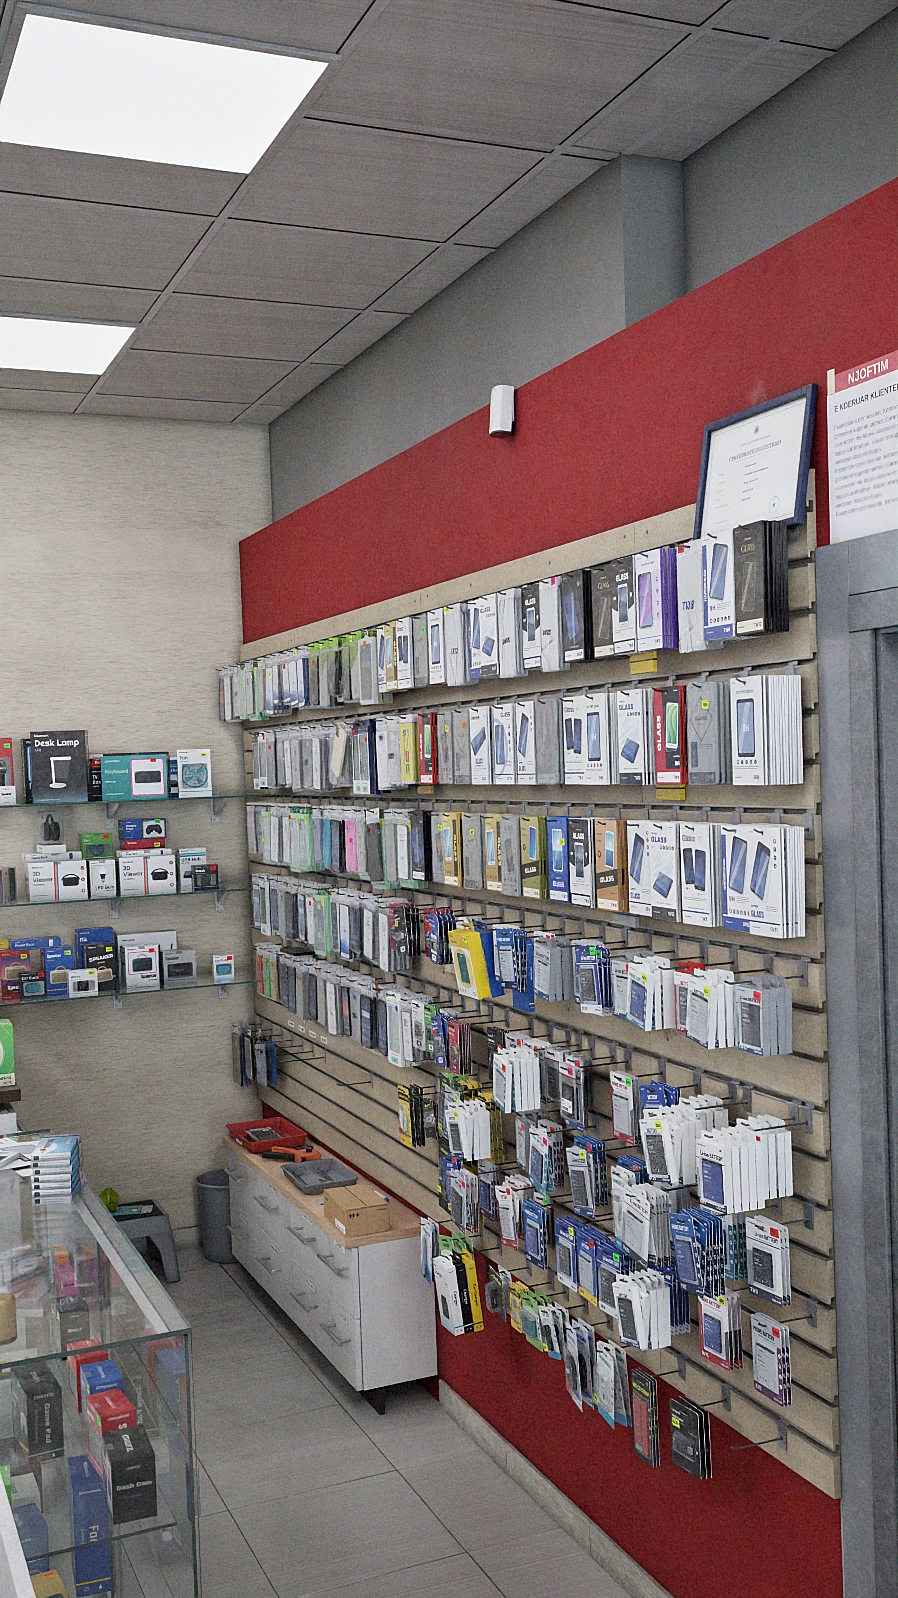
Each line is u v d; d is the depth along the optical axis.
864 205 2.413
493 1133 3.663
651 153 3.370
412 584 4.240
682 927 2.978
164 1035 5.783
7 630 5.520
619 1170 2.958
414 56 2.869
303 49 2.819
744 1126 2.665
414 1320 4.322
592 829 3.119
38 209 3.576
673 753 2.823
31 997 5.259
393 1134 4.540
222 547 5.831
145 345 4.743
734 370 2.760
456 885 3.764
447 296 4.263
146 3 2.641
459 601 3.896
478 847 3.629
